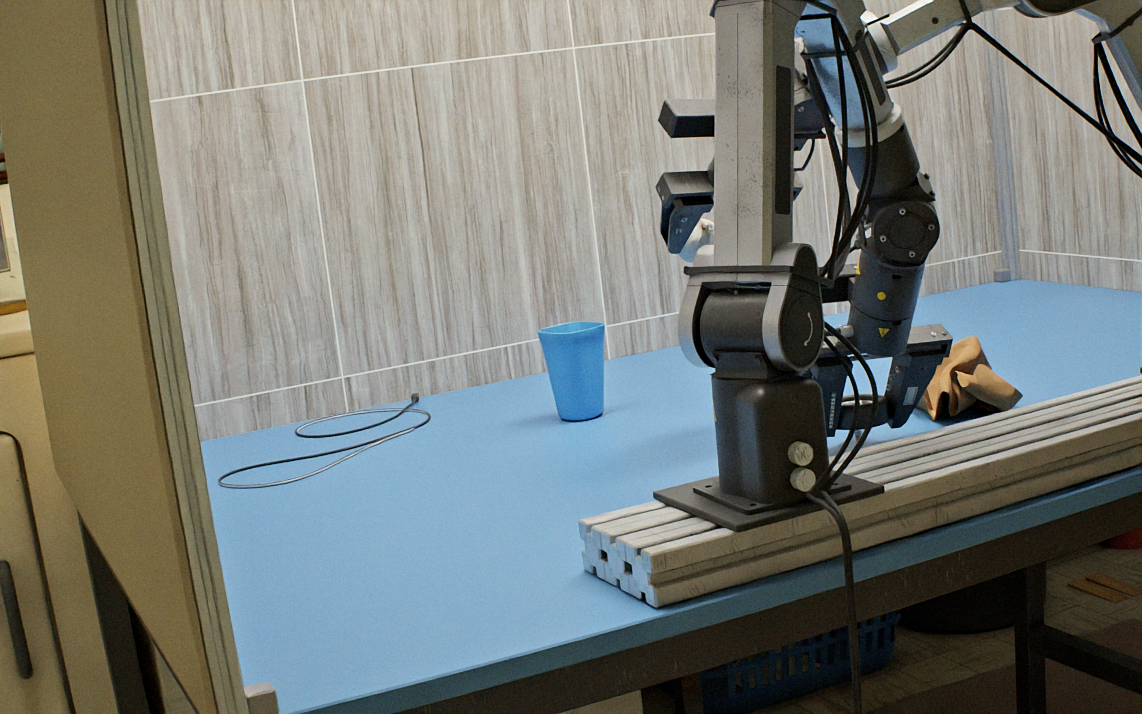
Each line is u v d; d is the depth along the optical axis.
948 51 1.319
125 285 0.919
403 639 1.077
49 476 1.898
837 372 1.374
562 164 1.998
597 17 1.996
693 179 1.461
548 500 1.398
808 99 1.340
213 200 1.816
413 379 1.947
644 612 1.075
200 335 1.828
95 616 1.940
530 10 1.956
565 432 1.661
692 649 1.091
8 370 1.862
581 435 1.638
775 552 1.117
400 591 1.186
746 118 1.132
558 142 1.993
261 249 1.847
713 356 1.141
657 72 2.040
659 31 2.035
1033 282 2.266
